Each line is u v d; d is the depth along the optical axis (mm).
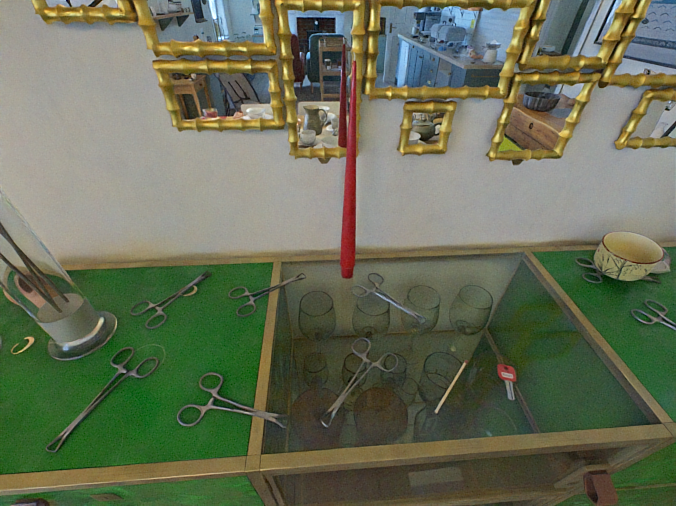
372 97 439
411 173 543
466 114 484
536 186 578
